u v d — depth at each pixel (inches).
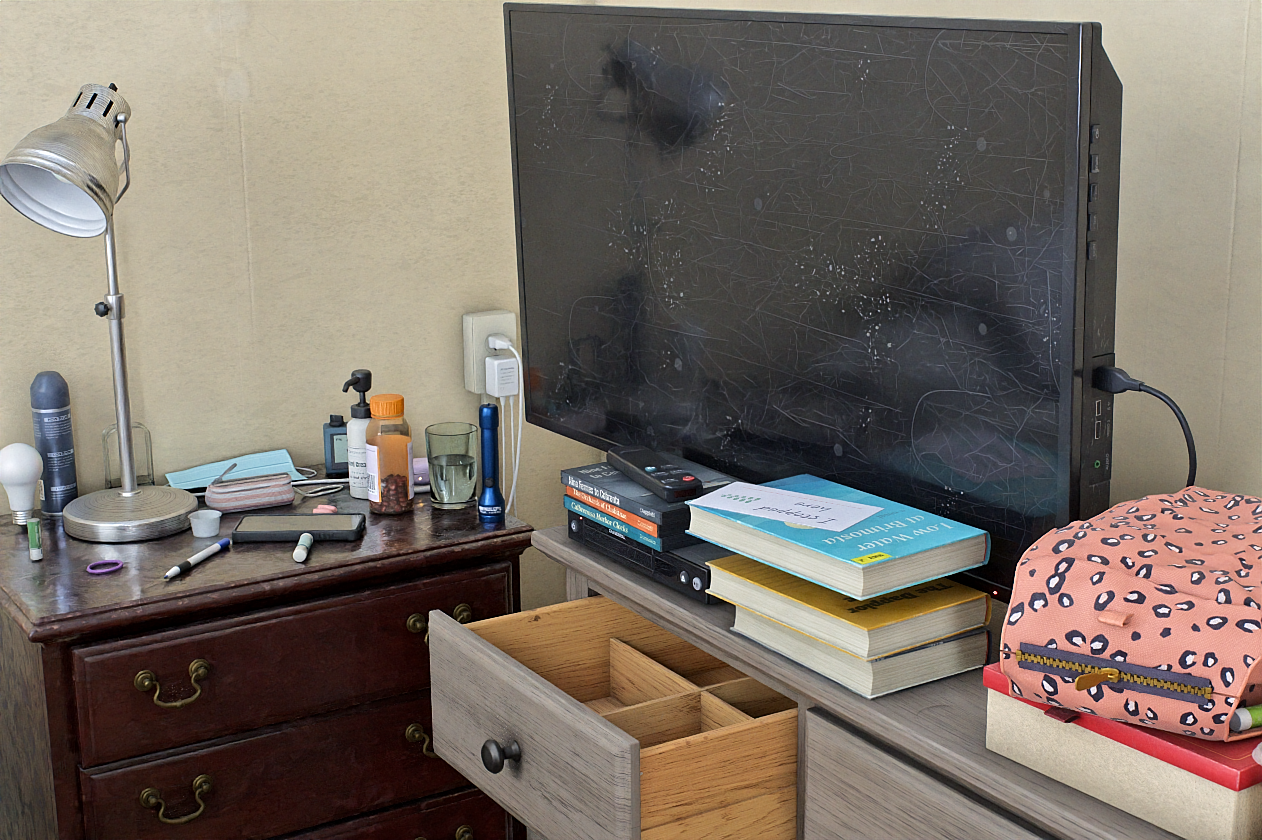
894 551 62.26
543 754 68.54
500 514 94.03
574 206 84.60
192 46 97.25
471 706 73.43
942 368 66.41
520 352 111.49
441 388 109.17
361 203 104.10
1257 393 71.56
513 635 77.80
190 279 99.79
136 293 98.39
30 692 85.43
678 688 76.02
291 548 90.22
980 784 57.19
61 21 93.50
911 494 69.03
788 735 67.67
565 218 85.42
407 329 107.22
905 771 61.63
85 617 81.97
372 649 89.42
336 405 105.84
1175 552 53.75
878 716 61.25
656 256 79.92
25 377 96.23
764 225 73.36
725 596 68.02
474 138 106.95
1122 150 75.73
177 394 100.74
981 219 63.46
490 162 107.81
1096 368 62.57
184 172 98.41
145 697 83.77
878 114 66.76
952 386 66.15
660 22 76.61
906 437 68.68
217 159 99.21
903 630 62.86
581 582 80.36
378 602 89.08
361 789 91.52
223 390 102.08
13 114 93.20
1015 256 62.46
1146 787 53.40
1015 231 62.25
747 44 72.19
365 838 92.22
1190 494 59.21
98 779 84.15
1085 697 52.64
